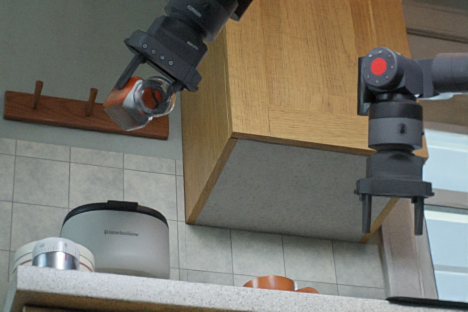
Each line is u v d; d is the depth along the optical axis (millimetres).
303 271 2356
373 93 1925
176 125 2486
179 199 2370
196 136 2347
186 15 1716
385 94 1899
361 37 2337
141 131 2429
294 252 2376
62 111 2401
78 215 1884
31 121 2376
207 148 2251
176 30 1717
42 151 2342
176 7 1715
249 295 1538
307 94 2205
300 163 2191
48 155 2340
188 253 2303
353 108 2222
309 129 2154
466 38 2894
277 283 1715
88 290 1475
